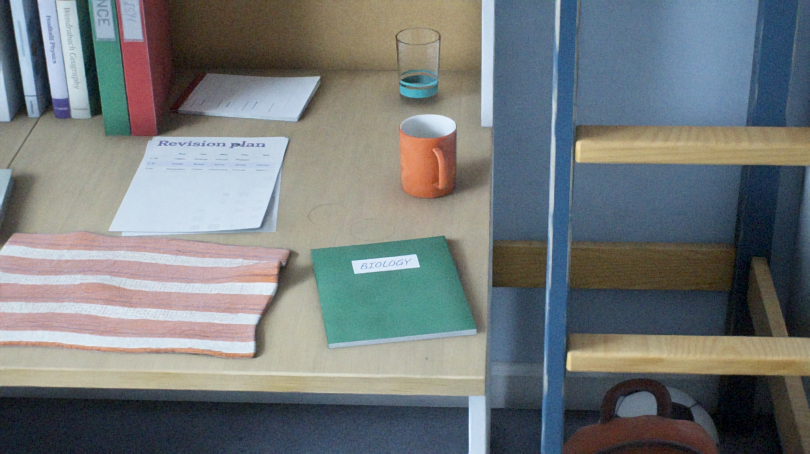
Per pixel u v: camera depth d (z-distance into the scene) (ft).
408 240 6.624
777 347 5.443
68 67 7.732
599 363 5.446
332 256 6.525
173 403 9.754
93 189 7.170
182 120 7.825
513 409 9.618
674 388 8.665
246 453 9.280
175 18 8.281
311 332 6.047
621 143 5.019
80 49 7.684
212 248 6.620
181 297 6.278
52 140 7.649
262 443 9.364
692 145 5.002
